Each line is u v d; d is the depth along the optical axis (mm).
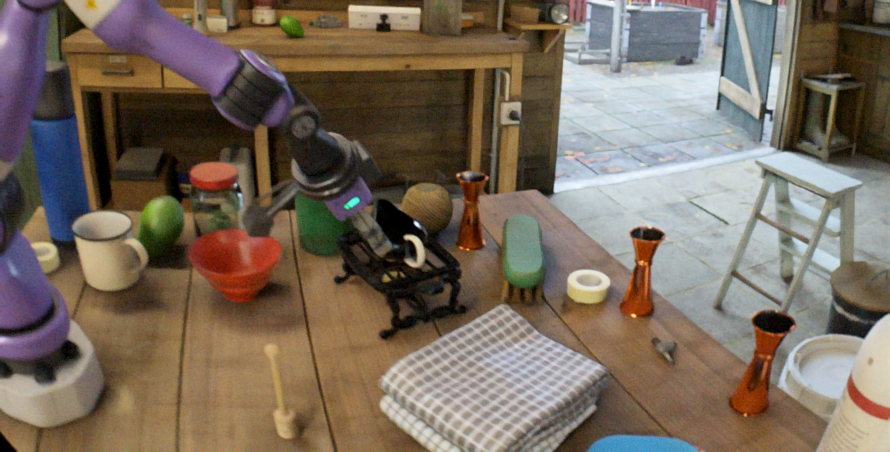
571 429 457
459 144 2747
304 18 2384
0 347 307
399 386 449
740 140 3935
